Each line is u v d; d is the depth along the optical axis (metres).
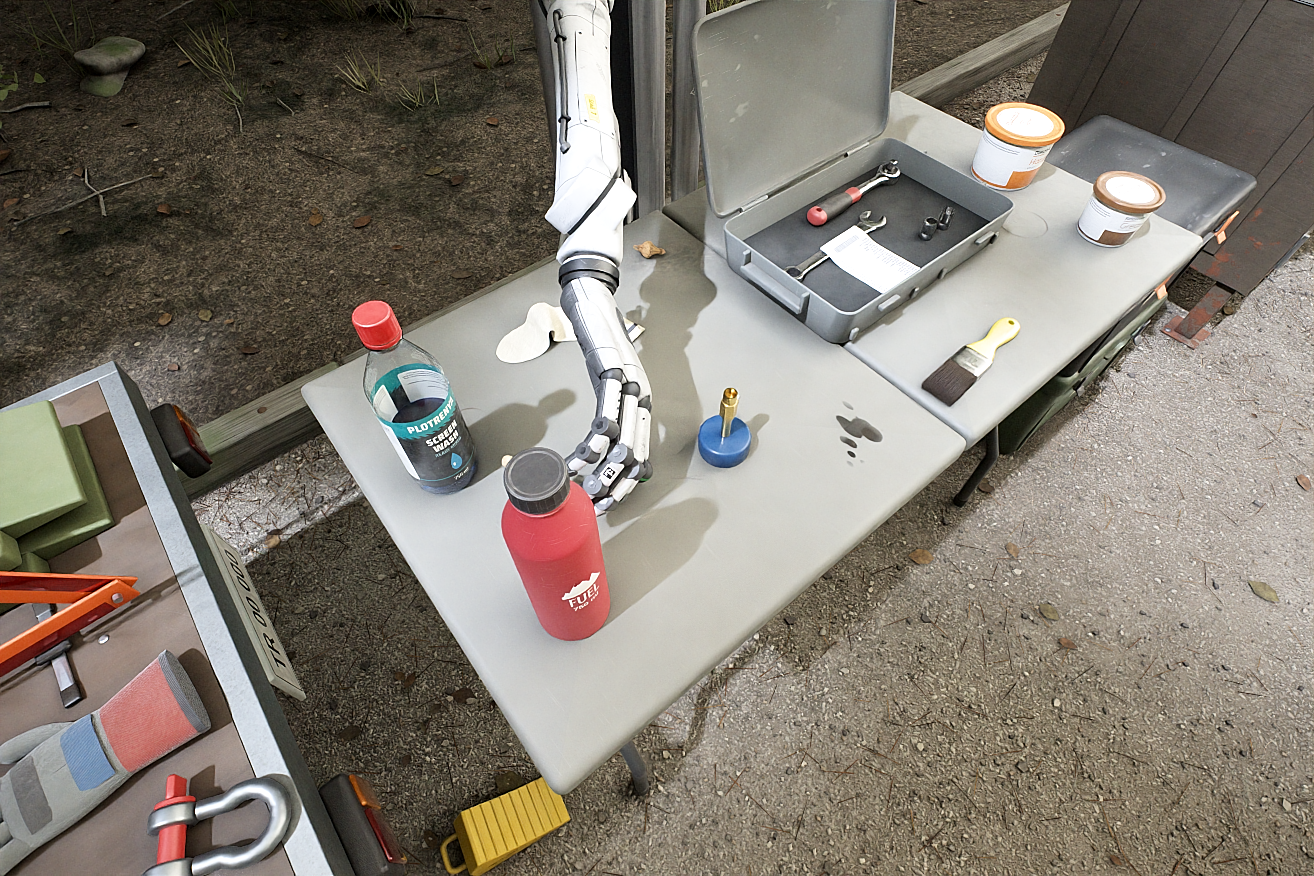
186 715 0.696
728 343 0.877
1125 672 1.352
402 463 0.767
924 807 1.211
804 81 0.914
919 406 0.813
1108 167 1.380
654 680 0.620
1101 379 1.816
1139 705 1.314
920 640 1.393
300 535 1.545
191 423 1.092
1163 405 1.756
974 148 1.148
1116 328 1.374
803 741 1.279
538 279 0.955
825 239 0.957
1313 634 1.395
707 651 0.636
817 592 1.458
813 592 1.458
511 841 1.136
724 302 0.924
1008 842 1.178
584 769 0.581
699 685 1.342
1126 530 1.543
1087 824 1.194
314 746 1.280
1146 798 1.217
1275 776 1.237
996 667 1.359
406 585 1.470
